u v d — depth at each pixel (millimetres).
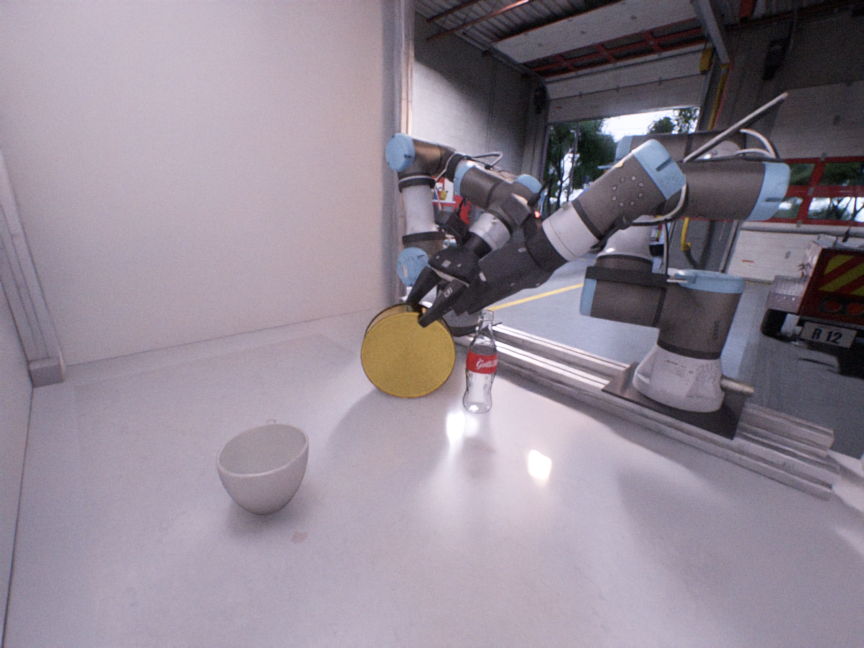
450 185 9015
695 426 518
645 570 343
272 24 770
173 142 703
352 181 997
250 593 304
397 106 1021
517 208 458
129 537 347
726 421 526
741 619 306
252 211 836
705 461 507
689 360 547
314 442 499
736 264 7851
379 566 333
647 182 360
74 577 310
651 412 570
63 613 283
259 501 352
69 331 667
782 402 2433
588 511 408
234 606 294
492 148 9819
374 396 628
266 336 879
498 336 907
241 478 336
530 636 284
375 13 922
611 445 531
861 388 2721
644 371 611
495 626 290
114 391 599
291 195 890
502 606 305
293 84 829
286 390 632
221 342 827
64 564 320
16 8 535
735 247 7809
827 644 291
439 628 286
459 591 315
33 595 294
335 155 944
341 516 384
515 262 431
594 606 309
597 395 635
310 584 314
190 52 687
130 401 573
